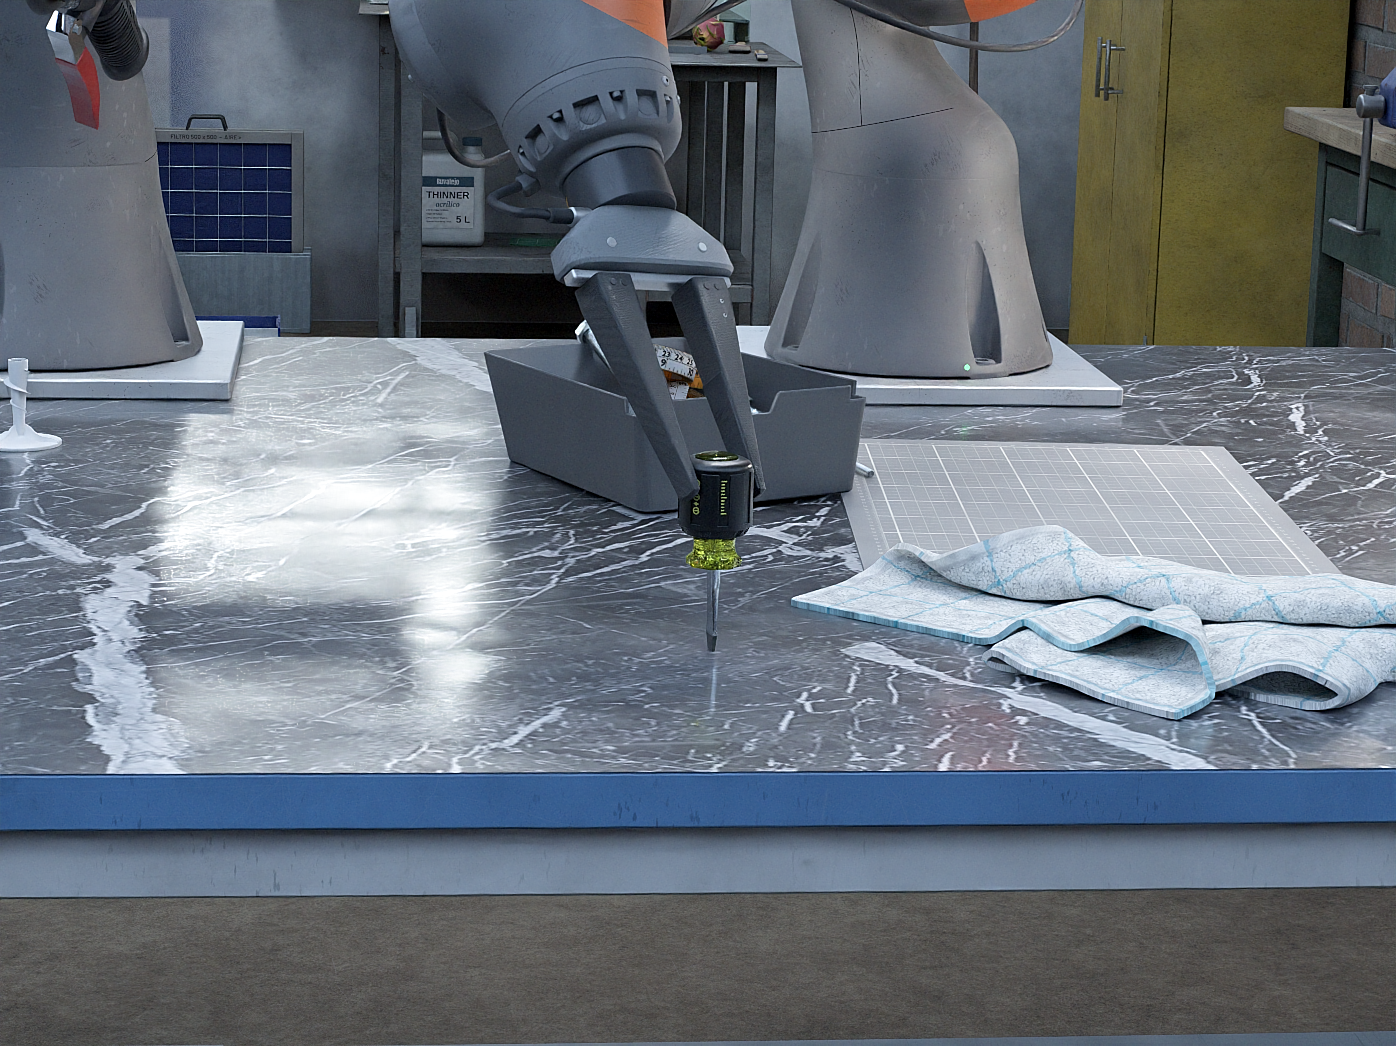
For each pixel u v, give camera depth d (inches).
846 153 101.45
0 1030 137.75
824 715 64.72
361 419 94.93
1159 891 159.99
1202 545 80.51
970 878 62.10
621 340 68.54
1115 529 82.09
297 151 323.13
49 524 80.02
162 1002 141.56
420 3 72.15
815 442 84.66
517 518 82.11
